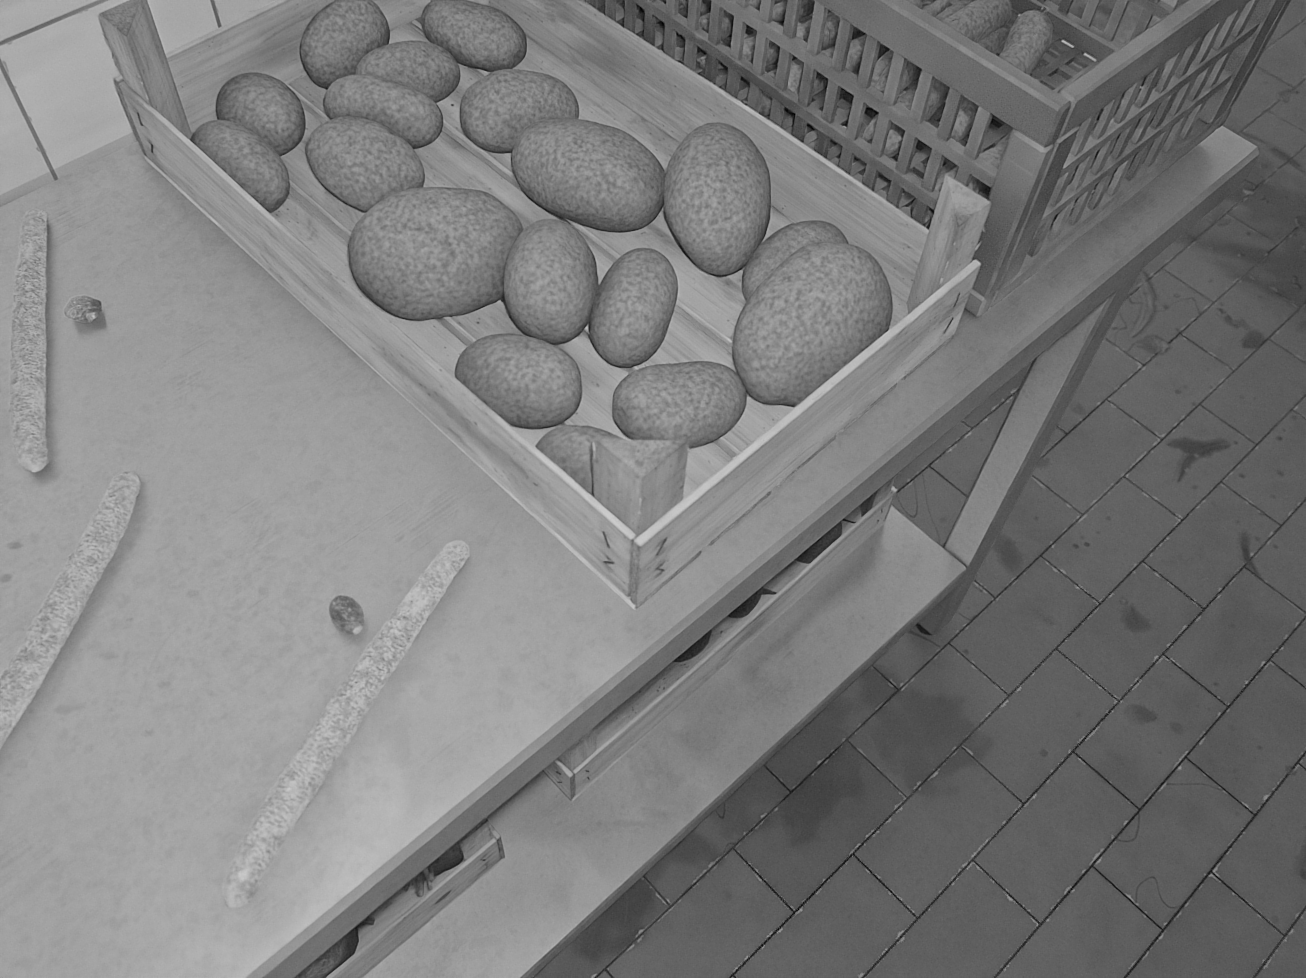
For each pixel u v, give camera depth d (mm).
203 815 592
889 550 1399
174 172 815
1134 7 2358
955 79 683
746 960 1328
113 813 590
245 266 797
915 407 753
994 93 668
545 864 1180
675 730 1264
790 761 1460
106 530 661
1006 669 1541
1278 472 1735
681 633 666
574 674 642
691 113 844
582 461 649
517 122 826
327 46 855
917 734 1486
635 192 771
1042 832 1423
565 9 878
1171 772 1471
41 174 839
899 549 1400
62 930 559
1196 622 1591
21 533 676
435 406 704
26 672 613
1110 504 1691
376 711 626
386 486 704
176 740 613
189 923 563
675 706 1266
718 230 744
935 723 1495
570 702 633
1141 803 1448
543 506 673
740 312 785
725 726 1268
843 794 1439
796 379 704
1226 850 1420
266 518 689
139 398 733
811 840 1406
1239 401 1806
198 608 655
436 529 689
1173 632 1581
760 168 769
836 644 1328
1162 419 1781
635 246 815
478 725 624
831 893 1373
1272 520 1687
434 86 862
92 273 788
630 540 611
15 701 607
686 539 652
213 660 638
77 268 790
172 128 767
